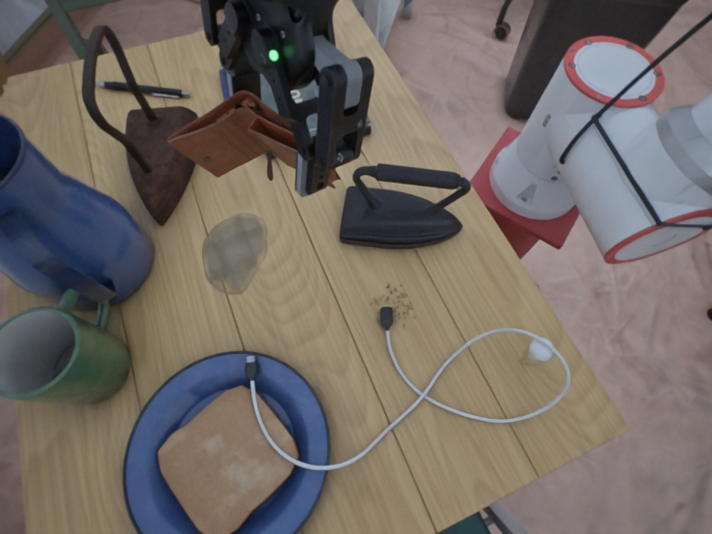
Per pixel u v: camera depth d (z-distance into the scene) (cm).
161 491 36.9
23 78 58.6
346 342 44.1
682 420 109.3
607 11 110.8
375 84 60.5
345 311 45.6
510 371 43.4
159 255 47.7
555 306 121.7
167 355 42.9
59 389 33.3
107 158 53.2
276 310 45.4
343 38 64.5
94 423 39.9
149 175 47.0
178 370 42.3
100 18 168.0
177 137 27.3
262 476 36.7
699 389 112.9
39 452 38.7
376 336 44.5
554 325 45.7
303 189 25.9
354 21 66.3
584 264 127.9
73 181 36.6
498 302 46.7
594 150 43.5
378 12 104.1
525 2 182.1
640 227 39.4
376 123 57.3
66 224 35.0
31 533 36.0
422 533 37.0
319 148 21.0
